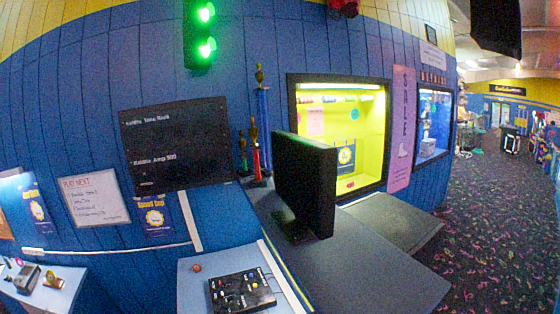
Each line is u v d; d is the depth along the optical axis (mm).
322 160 413
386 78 1501
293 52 1172
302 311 729
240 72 1084
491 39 657
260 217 690
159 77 922
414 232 573
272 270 1018
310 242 536
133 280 1055
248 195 865
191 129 826
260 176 987
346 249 486
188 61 827
